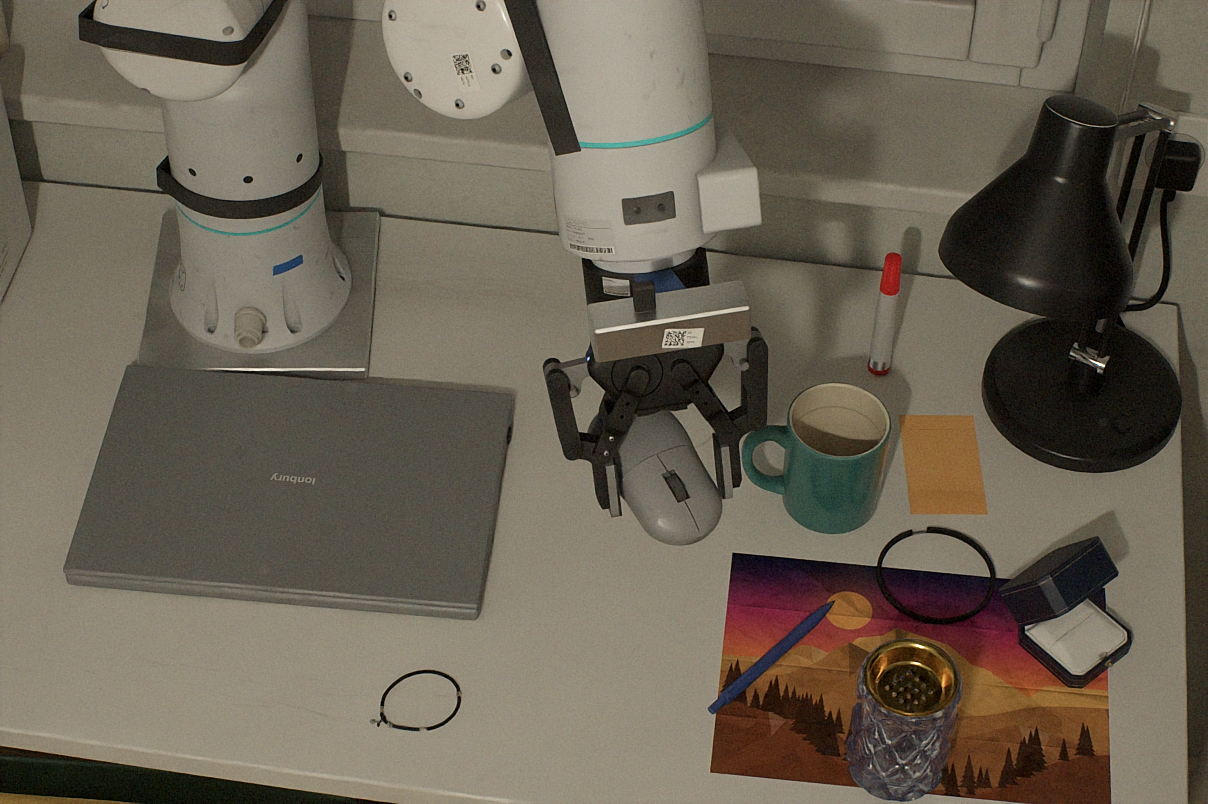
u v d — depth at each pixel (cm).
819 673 177.2
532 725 174.3
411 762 172.2
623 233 134.0
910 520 187.2
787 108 204.5
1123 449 189.7
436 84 137.0
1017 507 188.0
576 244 136.2
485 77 134.8
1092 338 197.9
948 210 198.5
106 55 170.6
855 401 184.9
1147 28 184.6
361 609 180.9
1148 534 185.9
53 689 176.9
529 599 182.3
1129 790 169.6
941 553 184.9
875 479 182.8
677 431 147.9
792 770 171.3
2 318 203.7
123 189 217.3
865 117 203.6
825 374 198.1
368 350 199.2
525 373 198.5
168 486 187.4
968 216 156.3
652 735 173.6
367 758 172.5
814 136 201.9
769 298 204.3
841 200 199.7
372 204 213.5
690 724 174.2
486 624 180.7
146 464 189.0
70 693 176.6
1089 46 196.3
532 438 193.6
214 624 181.0
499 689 176.6
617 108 130.7
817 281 205.7
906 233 205.2
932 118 203.5
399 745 173.2
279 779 172.8
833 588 182.6
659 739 173.4
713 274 206.4
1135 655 177.9
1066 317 153.1
